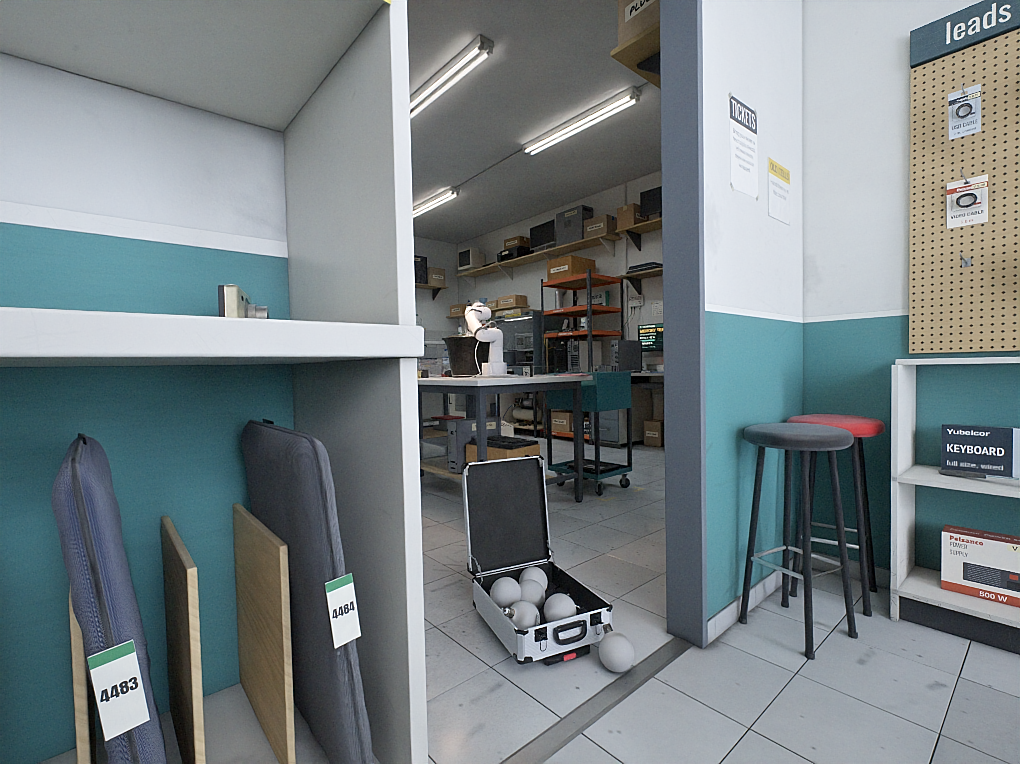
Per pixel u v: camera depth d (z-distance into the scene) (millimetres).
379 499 483
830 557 1952
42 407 514
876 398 1825
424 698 460
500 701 1243
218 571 623
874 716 1164
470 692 1281
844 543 1491
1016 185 1516
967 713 1167
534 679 1328
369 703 520
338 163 528
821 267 1946
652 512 2803
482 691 1283
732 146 1566
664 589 1842
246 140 640
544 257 6446
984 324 1582
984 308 1581
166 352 313
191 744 443
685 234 1443
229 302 525
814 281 1967
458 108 3874
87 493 321
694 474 1450
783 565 1676
